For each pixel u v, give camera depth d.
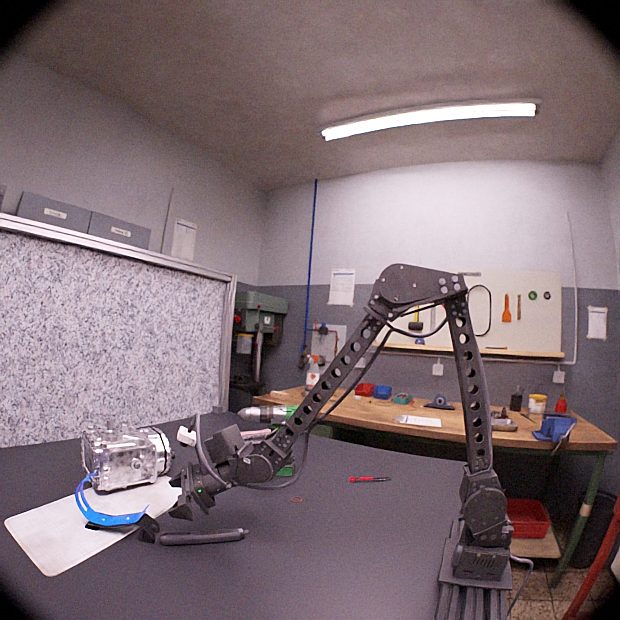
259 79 1.343
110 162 1.441
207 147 2.055
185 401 1.288
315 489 0.763
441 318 1.965
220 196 2.326
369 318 0.461
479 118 1.420
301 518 0.612
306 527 0.576
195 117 1.667
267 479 0.468
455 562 0.359
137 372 1.065
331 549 0.498
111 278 0.951
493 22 0.719
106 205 1.474
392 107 1.505
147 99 1.413
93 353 0.895
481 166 1.866
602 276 1.395
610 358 1.335
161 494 0.621
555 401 1.525
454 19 0.777
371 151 2.030
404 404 1.780
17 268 0.631
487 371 1.793
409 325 2.013
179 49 1.051
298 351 2.541
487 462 0.386
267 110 1.630
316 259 2.523
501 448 1.103
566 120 1.137
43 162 1.065
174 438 1.018
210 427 1.207
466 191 1.926
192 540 0.460
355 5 0.814
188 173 2.004
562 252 1.560
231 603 0.326
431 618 0.290
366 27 0.936
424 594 0.349
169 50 1.045
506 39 0.784
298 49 1.115
